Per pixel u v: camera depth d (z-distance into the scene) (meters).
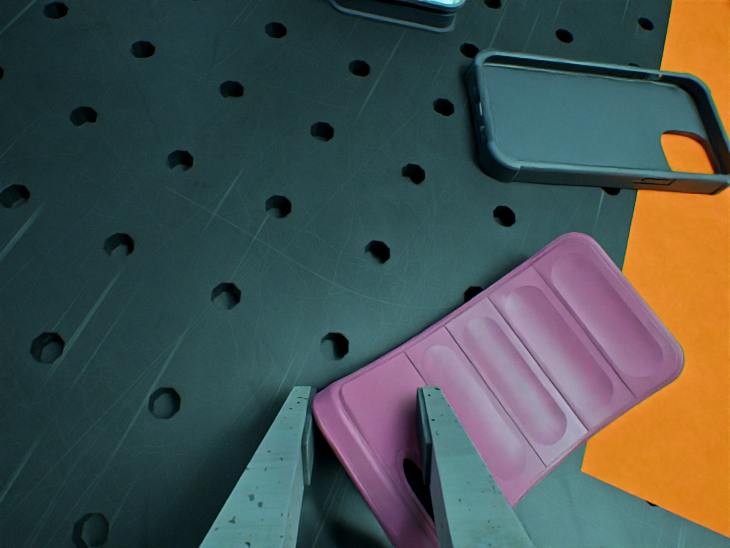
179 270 0.228
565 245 0.230
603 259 0.226
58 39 0.263
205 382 0.212
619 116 0.309
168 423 0.203
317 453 0.209
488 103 0.280
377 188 0.264
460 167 0.278
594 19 0.349
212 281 0.229
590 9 0.353
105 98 0.255
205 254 0.233
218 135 0.258
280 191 0.253
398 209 0.261
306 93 0.279
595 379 0.224
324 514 0.201
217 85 0.270
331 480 0.206
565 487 0.222
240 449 0.205
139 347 0.212
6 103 0.244
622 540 0.218
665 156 0.311
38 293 0.213
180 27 0.281
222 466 0.201
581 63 0.307
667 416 0.244
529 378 0.225
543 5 0.345
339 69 0.289
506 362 0.227
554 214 0.278
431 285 0.248
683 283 0.276
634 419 0.240
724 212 0.302
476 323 0.231
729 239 0.295
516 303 0.234
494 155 0.269
